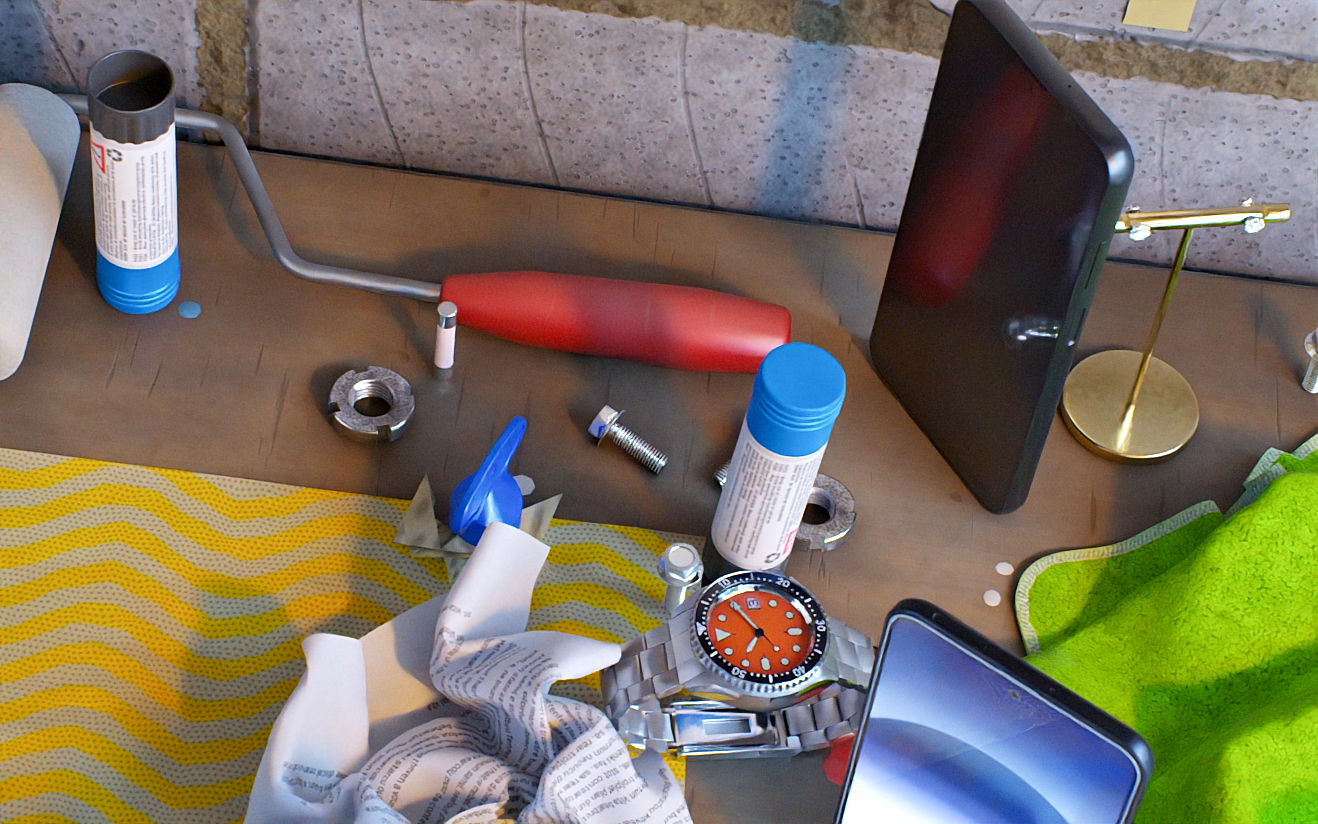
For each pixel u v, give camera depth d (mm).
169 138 1020
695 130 1110
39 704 981
